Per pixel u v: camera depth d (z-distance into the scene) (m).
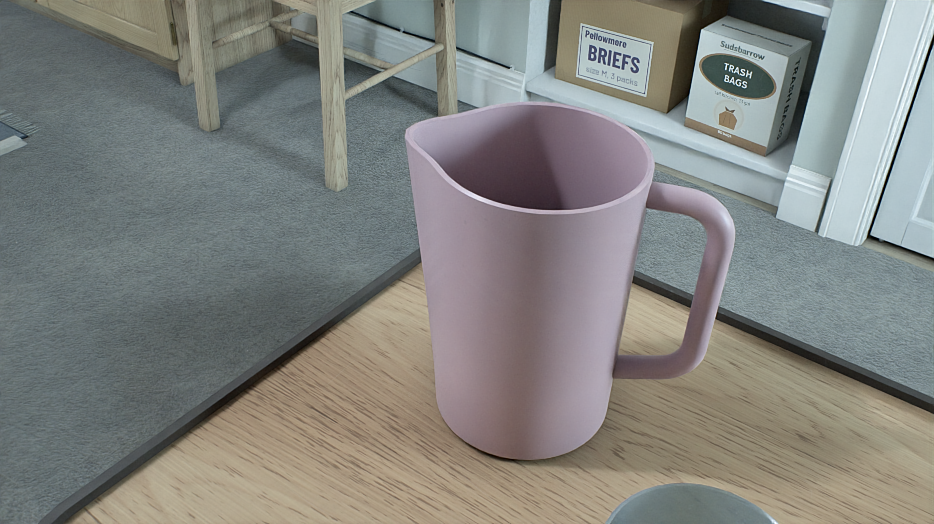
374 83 2.096
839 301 1.850
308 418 0.533
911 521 0.488
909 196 1.922
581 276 0.437
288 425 0.528
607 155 0.493
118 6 2.491
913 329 1.789
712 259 0.454
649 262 1.934
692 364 0.492
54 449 1.492
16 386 1.600
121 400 1.581
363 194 2.106
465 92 2.454
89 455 1.484
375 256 1.923
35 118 2.337
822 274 1.919
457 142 0.489
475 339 0.469
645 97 2.248
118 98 2.433
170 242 1.941
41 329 1.717
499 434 0.499
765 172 2.065
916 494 0.502
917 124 1.847
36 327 1.720
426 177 0.454
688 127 2.184
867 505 0.495
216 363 1.659
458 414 0.510
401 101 2.465
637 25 2.172
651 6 2.130
